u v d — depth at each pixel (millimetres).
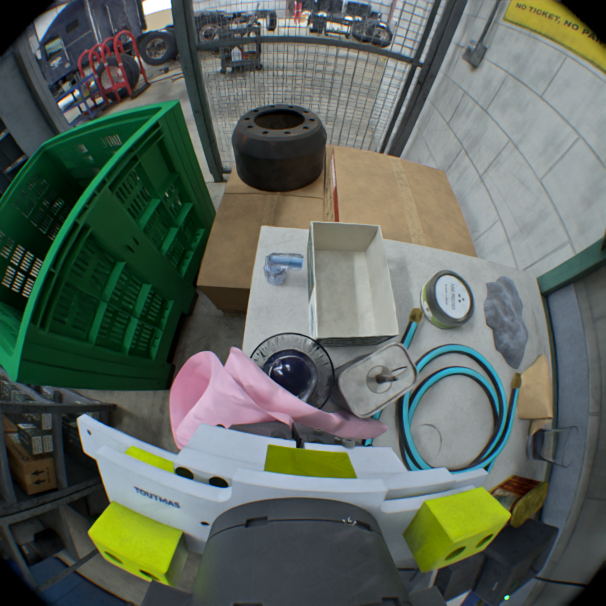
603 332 213
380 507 52
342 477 57
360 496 51
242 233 900
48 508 276
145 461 60
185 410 244
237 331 1200
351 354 308
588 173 199
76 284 416
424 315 335
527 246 458
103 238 480
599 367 212
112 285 576
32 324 287
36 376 289
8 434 336
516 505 170
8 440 305
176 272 947
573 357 283
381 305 296
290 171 878
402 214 633
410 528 52
